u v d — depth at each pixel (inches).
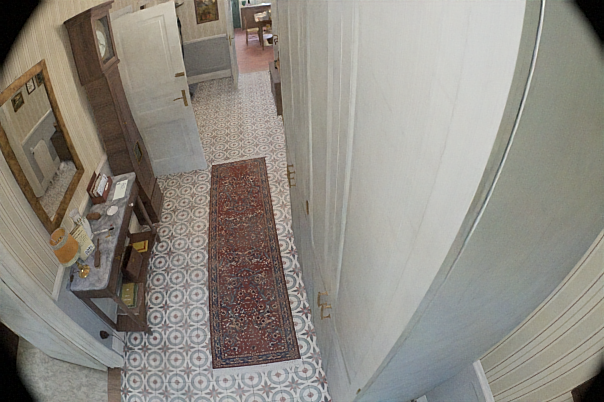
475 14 7.01
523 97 7.06
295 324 90.47
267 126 172.25
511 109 7.28
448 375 48.07
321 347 74.63
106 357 69.14
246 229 117.89
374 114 17.88
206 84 226.84
